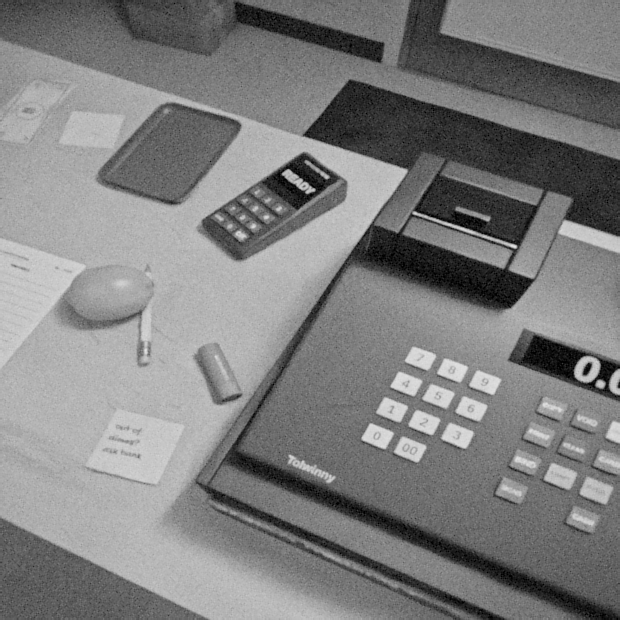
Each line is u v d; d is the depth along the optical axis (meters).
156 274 0.781
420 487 0.515
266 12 2.406
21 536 1.482
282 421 0.540
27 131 0.901
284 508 0.539
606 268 0.577
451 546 0.511
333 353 0.553
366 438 0.526
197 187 0.856
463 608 0.514
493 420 0.525
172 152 0.883
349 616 0.587
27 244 0.800
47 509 0.631
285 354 0.615
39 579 1.435
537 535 0.497
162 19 2.300
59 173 0.864
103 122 0.916
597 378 0.526
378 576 0.526
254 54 2.408
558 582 0.486
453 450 0.521
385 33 2.271
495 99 2.307
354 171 0.878
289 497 0.543
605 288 0.565
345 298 0.567
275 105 2.264
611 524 0.495
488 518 0.504
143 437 0.671
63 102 0.936
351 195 0.855
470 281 0.543
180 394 0.699
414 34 2.229
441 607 0.515
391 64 2.386
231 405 0.693
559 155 2.159
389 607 0.592
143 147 0.887
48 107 0.928
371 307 0.562
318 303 0.646
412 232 0.524
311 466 0.527
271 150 0.895
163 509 0.634
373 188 0.862
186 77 2.332
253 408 0.585
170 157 0.878
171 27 2.321
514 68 2.184
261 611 0.588
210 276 0.781
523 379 0.533
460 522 0.505
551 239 0.524
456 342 0.547
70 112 0.926
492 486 0.510
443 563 0.518
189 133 0.904
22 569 1.445
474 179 0.556
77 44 2.415
